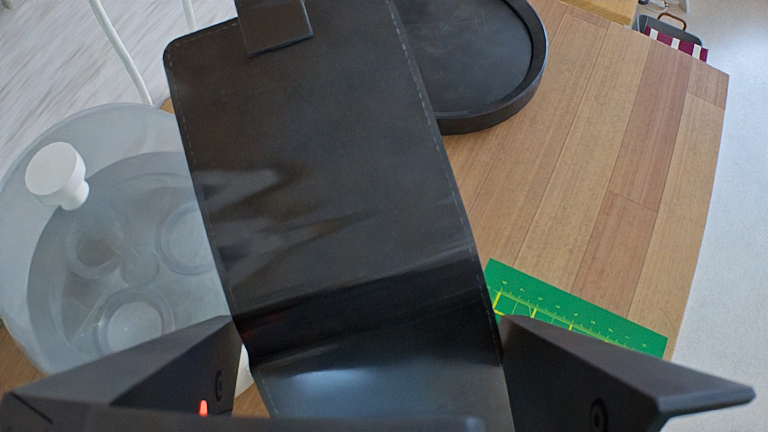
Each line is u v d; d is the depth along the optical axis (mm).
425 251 158
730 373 1155
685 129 424
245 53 162
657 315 352
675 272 366
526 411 140
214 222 156
